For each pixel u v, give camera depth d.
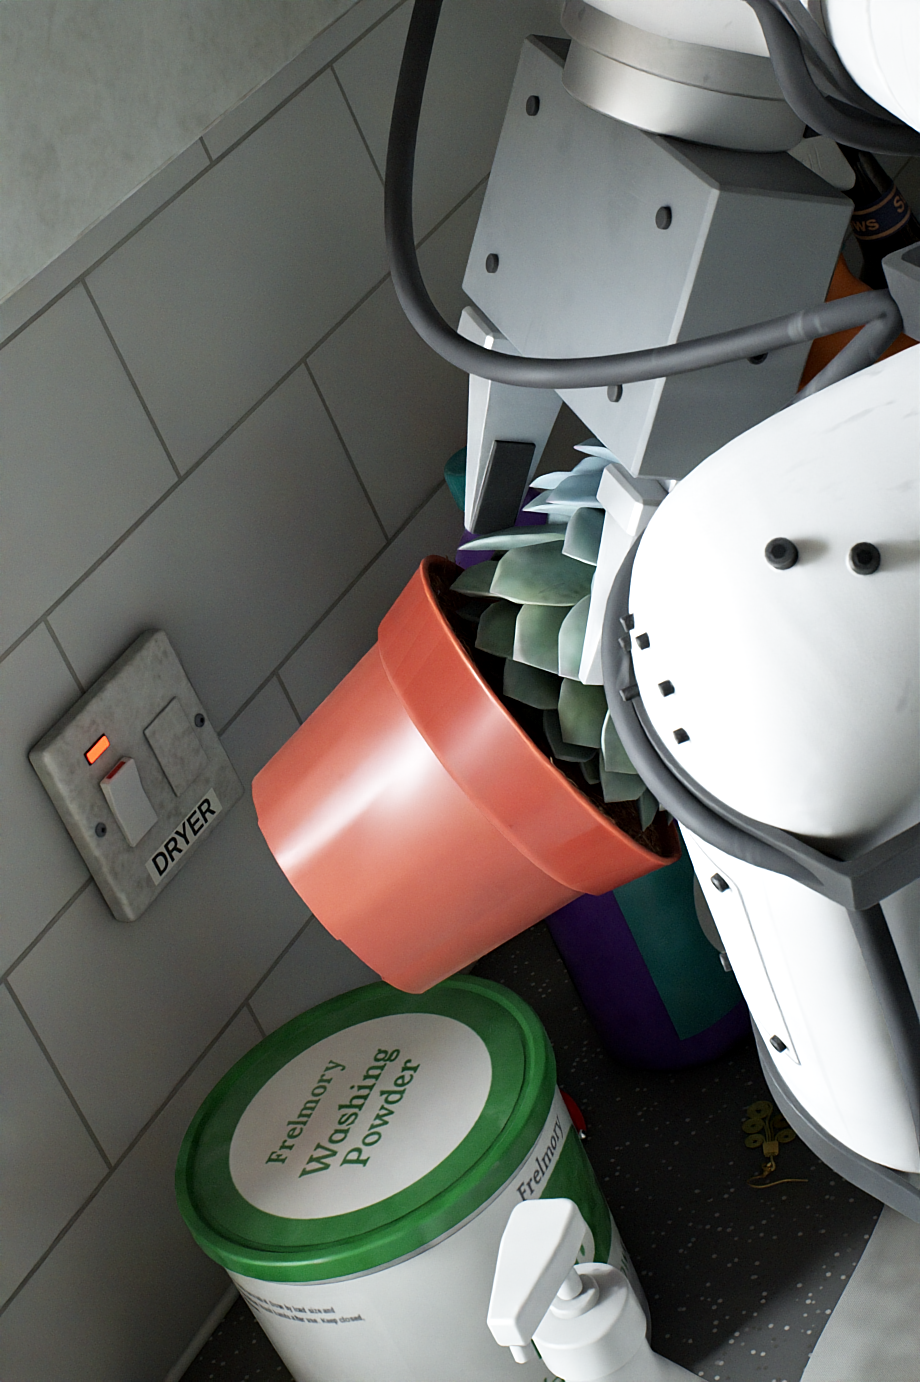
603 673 0.539
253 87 0.671
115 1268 1.036
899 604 0.478
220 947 1.097
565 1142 0.922
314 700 1.155
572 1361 0.776
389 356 1.215
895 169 1.598
